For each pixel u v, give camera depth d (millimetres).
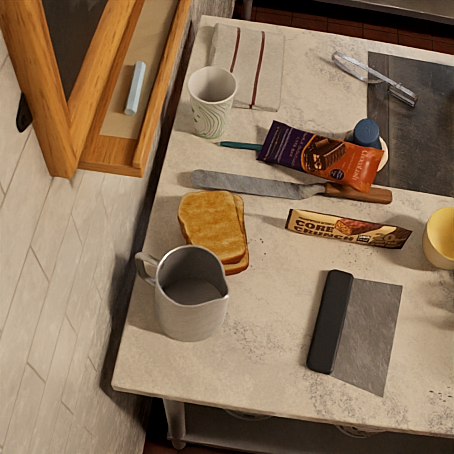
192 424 1469
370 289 903
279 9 2500
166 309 780
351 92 1094
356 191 962
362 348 857
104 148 517
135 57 571
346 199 980
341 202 976
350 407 815
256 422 1479
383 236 904
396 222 963
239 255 854
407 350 859
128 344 844
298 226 921
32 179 460
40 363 548
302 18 2480
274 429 1473
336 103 1079
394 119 1066
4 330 445
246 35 1122
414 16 2250
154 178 1061
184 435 1455
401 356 854
